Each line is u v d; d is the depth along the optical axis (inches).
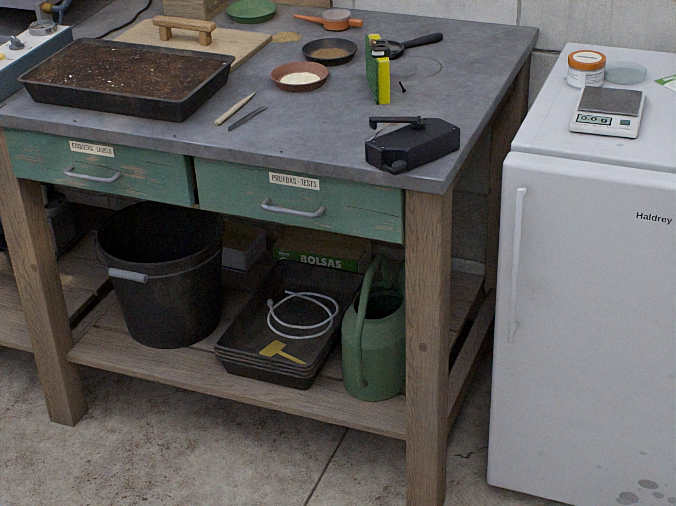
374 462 98.02
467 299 104.79
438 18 97.90
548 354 83.03
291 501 94.32
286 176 77.79
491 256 105.71
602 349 80.94
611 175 73.44
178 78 84.06
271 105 83.45
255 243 110.60
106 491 96.15
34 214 91.64
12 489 96.78
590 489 88.70
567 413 85.39
